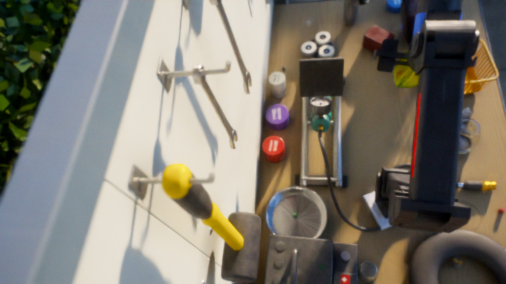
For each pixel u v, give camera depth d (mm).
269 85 1177
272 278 742
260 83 1071
